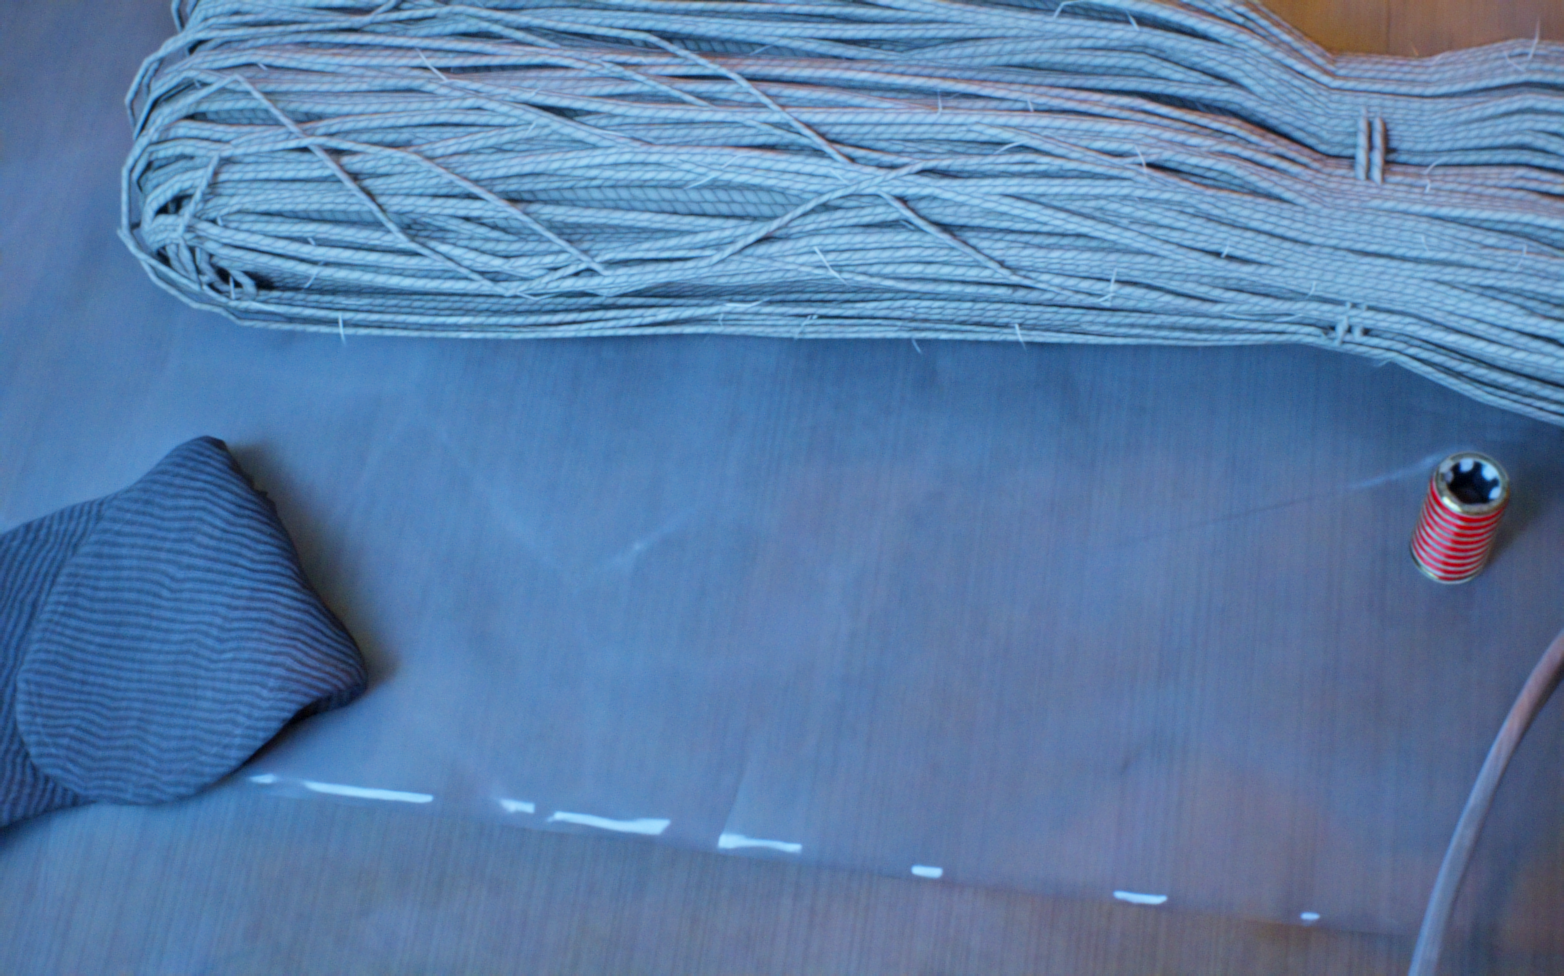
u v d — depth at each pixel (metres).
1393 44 0.626
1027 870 0.529
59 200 0.614
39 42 0.637
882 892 0.527
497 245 0.555
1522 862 0.526
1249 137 0.555
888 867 0.530
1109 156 0.545
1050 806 0.535
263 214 0.560
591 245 0.553
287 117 0.554
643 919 0.526
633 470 0.575
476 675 0.552
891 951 0.521
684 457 0.576
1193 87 0.561
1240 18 0.566
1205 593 0.557
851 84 0.558
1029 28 0.563
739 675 0.551
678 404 0.583
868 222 0.548
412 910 0.528
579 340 0.591
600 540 0.567
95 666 0.546
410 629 0.558
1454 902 0.482
